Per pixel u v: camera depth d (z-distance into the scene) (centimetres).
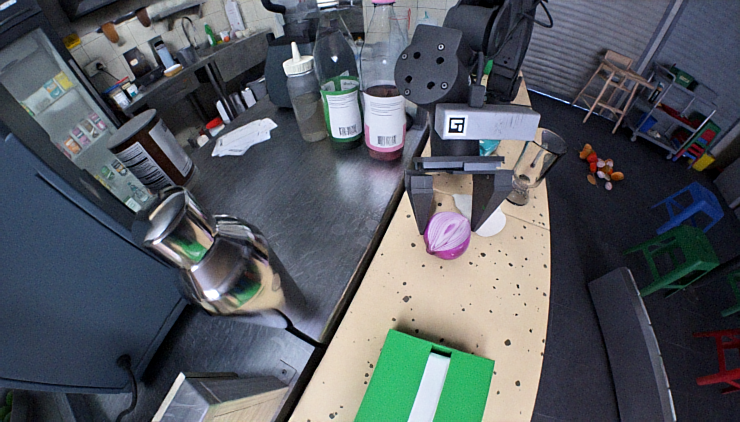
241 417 13.9
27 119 12.6
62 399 15.7
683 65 102.5
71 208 12.2
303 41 43.0
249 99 196.2
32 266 9.4
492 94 49.7
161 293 23.2
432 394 18.6
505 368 22.6
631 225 114.5
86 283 14.3
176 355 24.4
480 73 13.8
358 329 27.9
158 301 23.0
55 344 11.2
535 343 23.6
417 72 16.8
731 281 55.7
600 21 136.4
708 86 92.3
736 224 87.5
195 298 12.5
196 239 11.2
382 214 35.9
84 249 13.8
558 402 68.8
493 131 15.9
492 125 15.6
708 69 83.4
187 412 9.8
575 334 84.9
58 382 10.9
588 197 134.1
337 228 35.0
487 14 16.8
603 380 68.0
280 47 45.5
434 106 18.2
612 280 78.9
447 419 15.7
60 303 11.9
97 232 14.8
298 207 38.2
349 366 25.2
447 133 16.5
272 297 17.6
